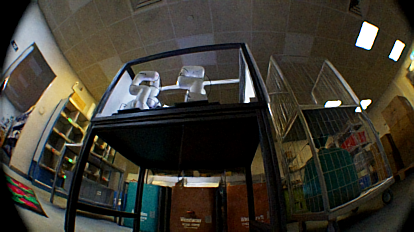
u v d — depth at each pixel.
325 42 1.941
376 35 1.422
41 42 1.116
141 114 0.727
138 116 0.723
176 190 1.447
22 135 0.899
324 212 0.551
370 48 1.723
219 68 2.583
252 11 1.708
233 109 0.691
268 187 0.491
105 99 0.888
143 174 1.294
